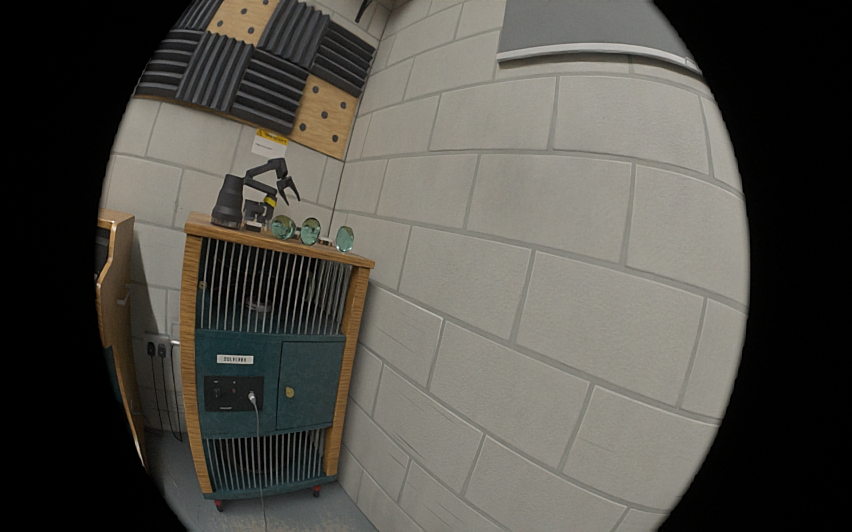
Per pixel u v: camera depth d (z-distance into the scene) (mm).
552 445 566
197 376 605
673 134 424
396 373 951
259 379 754
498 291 726
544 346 623
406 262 977
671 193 437
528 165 699
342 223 1312
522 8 710
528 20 694
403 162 1052
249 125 1003
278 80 1020
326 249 909
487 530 628
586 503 469
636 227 498
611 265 535
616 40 495
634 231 501
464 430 740
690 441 319
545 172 664
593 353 540
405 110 1087
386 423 958
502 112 767
